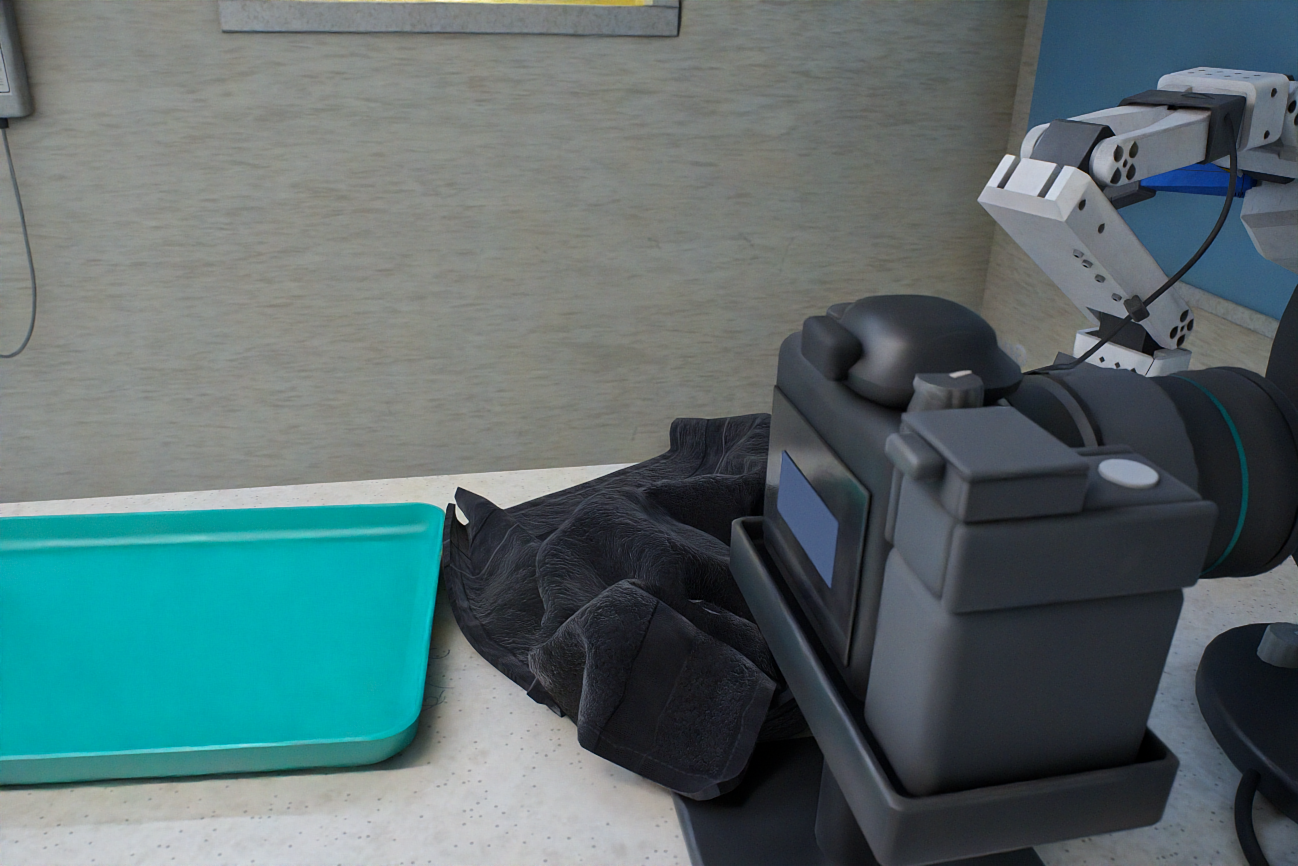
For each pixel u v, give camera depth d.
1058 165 0.441
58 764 0.349
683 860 0.338
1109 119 0.472
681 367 1.704
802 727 0.388
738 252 1.639
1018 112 1.616
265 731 0.387
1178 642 0.461
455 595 0.461
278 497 0.575
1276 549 0.292
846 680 0.279
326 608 0.467
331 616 0.461
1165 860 0.340
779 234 1.640
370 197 1.486
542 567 0.430
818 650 0.302
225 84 1.382
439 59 1.425
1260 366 1.150
